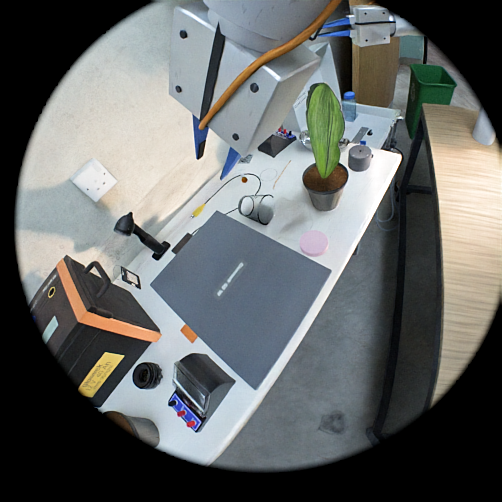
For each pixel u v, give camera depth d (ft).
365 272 3.935
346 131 3.523
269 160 2.746
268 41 0.383
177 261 2.114
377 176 2.165
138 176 2.158
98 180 1.770
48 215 1.614
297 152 2.697
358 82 3.622
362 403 2.820
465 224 1.774
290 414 2.973
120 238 2.244
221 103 0.488
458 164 2.153
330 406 2.909
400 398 2.705
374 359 3.119
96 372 1.366
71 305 1.227
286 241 2.002
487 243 1.617
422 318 3.241
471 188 1.951
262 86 0.425
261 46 0.391
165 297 1.916
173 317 1.849
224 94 0.464
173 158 2.393
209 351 1.612
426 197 4.461
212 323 1.679
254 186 2.540
